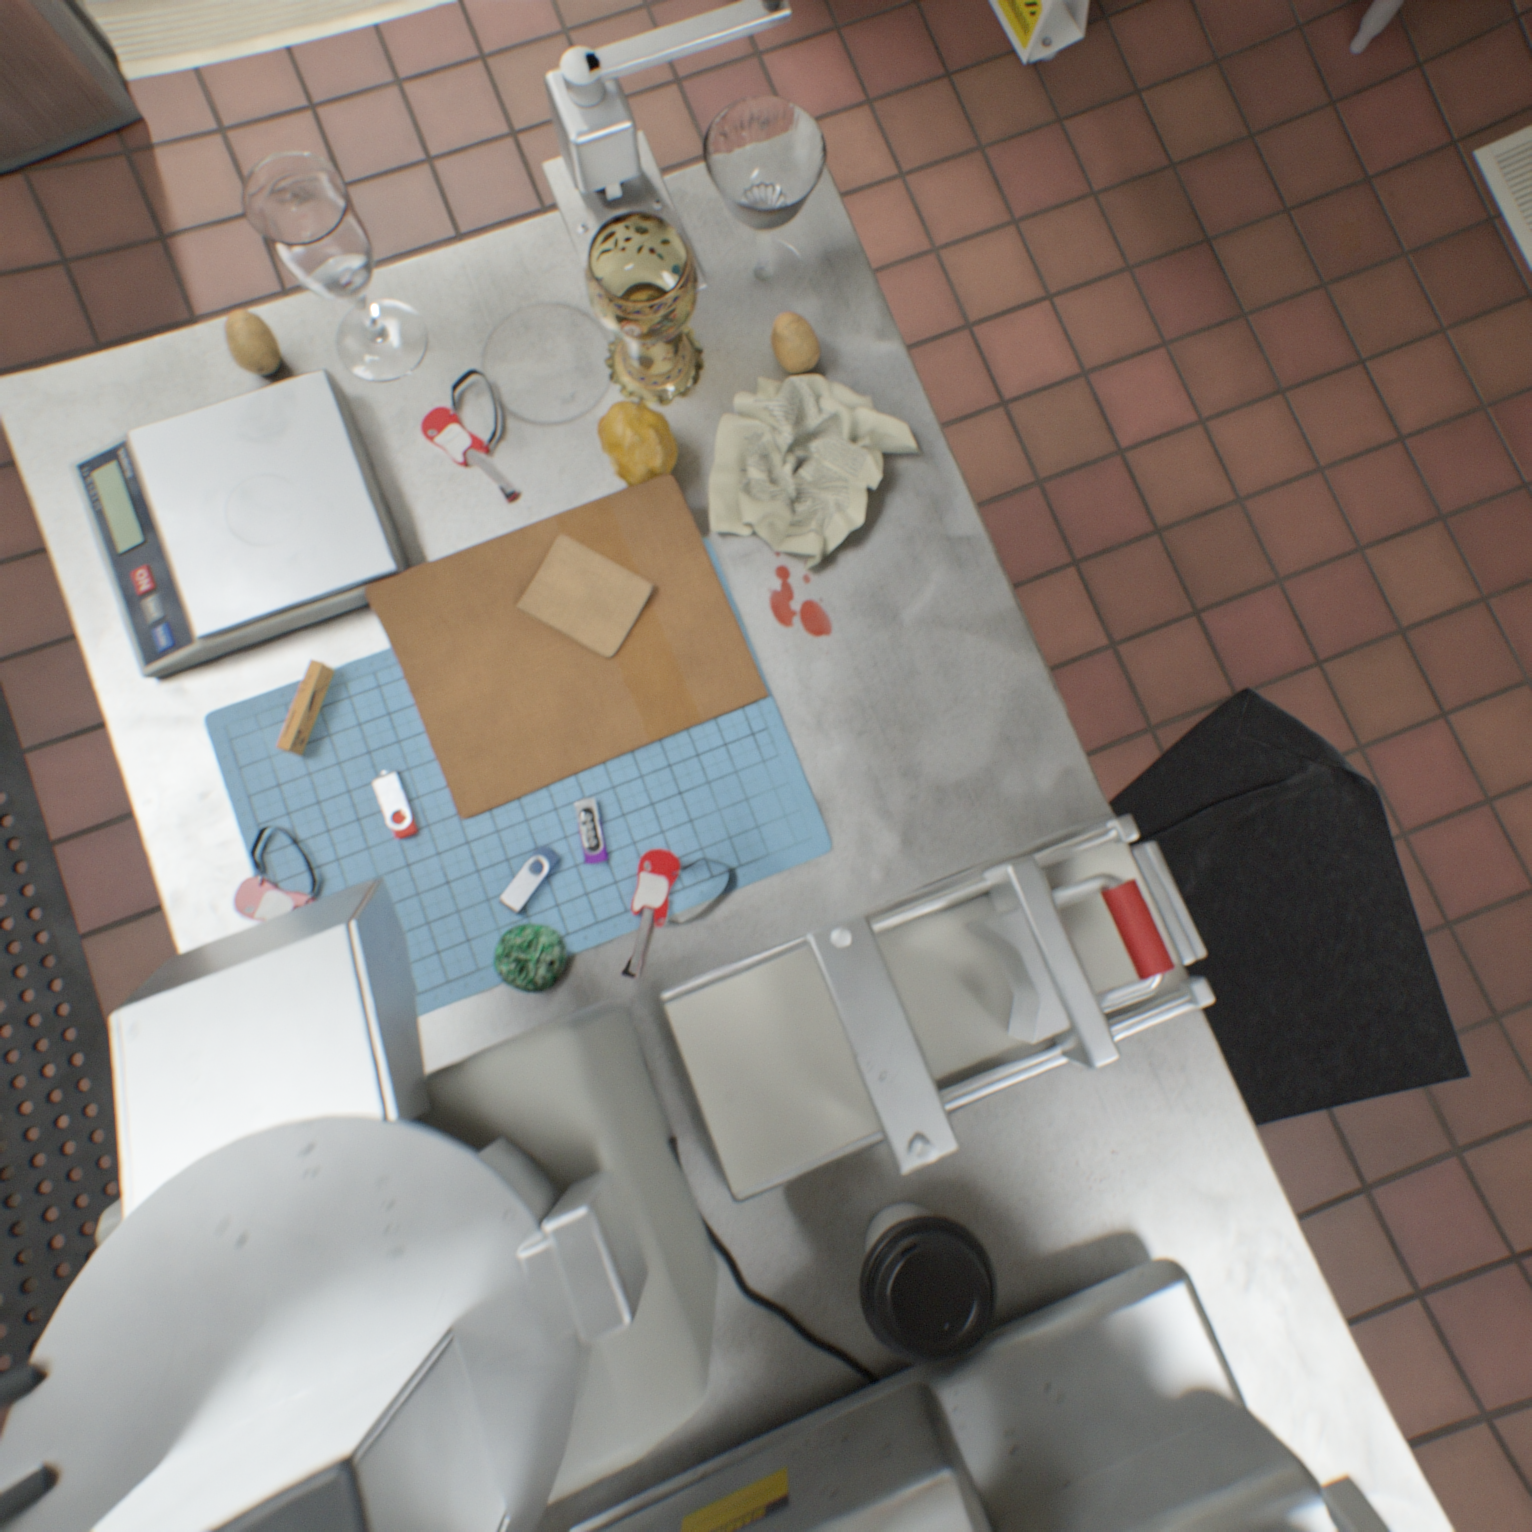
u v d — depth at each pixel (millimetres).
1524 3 2150
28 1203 1703
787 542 972
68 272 1971
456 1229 542
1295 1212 1772
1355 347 2036
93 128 1989
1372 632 1942
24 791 1809
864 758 957
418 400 998
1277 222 2072
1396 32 2140
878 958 767
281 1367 529
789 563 985
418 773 938
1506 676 1937
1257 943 1838
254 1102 569
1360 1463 877
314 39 2062
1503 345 2043
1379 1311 1754
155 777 933
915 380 1019
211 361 997
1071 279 2039
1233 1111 917
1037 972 807
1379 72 2127
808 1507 708
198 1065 580
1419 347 2038
